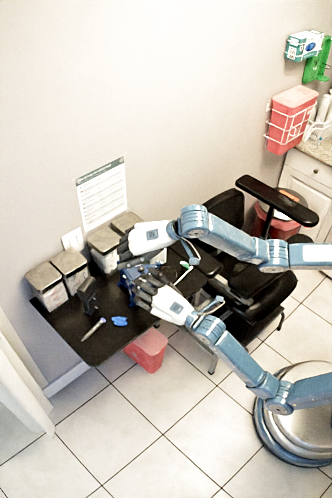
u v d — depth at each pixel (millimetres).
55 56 993
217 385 2222
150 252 1192
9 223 1244
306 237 1784
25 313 1579
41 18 890
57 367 2040
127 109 1306
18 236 1307
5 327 1533
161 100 1392
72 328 1461
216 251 2468
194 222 1086
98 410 2117
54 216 1374
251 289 1586
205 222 1096
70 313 1506
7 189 1159
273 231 2349
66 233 1472
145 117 1391
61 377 2110
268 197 1914
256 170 2306
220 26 1349
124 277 1541
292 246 1387
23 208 1250
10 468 1870
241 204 2017
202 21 1273
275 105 1917
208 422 2071
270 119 2040
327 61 2119
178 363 2320
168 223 1162
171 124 1515
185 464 1913
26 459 1910
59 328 1460
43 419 1592
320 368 1990
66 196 1357
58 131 1163
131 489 1821
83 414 2099
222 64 1498
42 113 1083
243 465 1902
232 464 1907
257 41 1555
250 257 1319
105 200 1515
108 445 1982
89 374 2267
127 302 1544
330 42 1942
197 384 2228
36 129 1102
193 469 1894
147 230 1197
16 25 858
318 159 2259
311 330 2463
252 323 1865
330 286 2703
